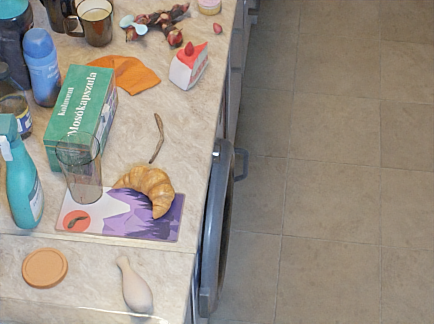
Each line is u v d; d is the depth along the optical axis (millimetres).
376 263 2652
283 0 3460
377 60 3237
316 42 3300
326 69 3205
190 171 1716
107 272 1562
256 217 2763
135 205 1658
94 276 1556
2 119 1451
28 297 1528
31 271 1552
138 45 1954
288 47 3281
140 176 1650
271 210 2781
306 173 2881
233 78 2500
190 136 1776
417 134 2997
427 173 2884
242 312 2539
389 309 2548
